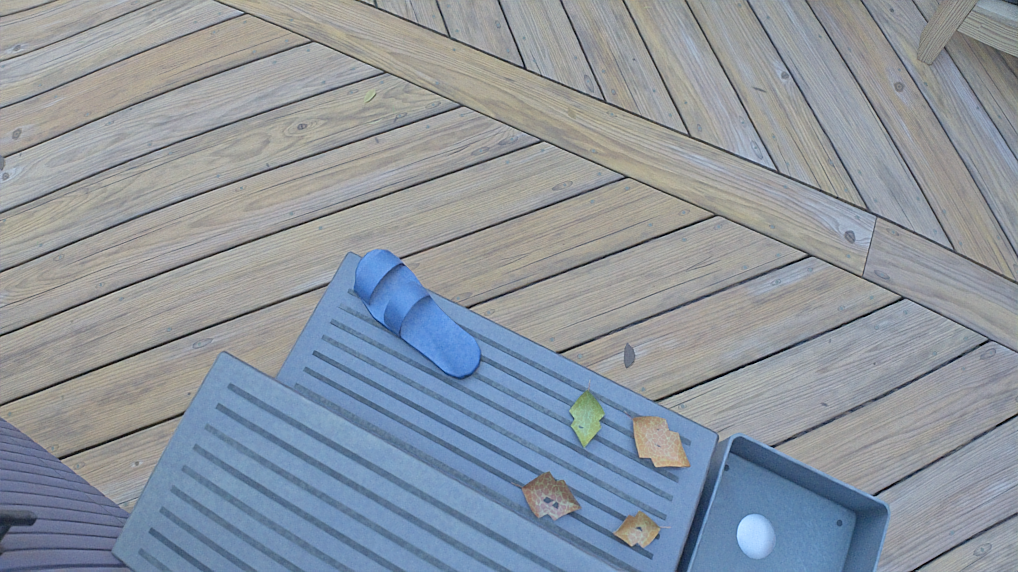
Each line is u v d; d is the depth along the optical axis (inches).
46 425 47.16
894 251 51.06
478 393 40.25
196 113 57.08
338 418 32.63
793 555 42.72
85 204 54.06
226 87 58.01
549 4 60.70
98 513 39.89
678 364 48.14
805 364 47.94
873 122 55.43
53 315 50.69
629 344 48.75
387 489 31.33
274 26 60.39
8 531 29.34
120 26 61.20
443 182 54.07
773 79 57.18
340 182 54.23
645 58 58.24
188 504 31.17
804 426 46.30
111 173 55.08
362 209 53.28
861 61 57.81
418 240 52.19
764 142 54.97
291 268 51.50
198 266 51.70
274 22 60.60
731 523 43.59
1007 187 53.01
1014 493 44.00
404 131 55.93
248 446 32.18
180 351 49.20
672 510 37.59
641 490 38.02
